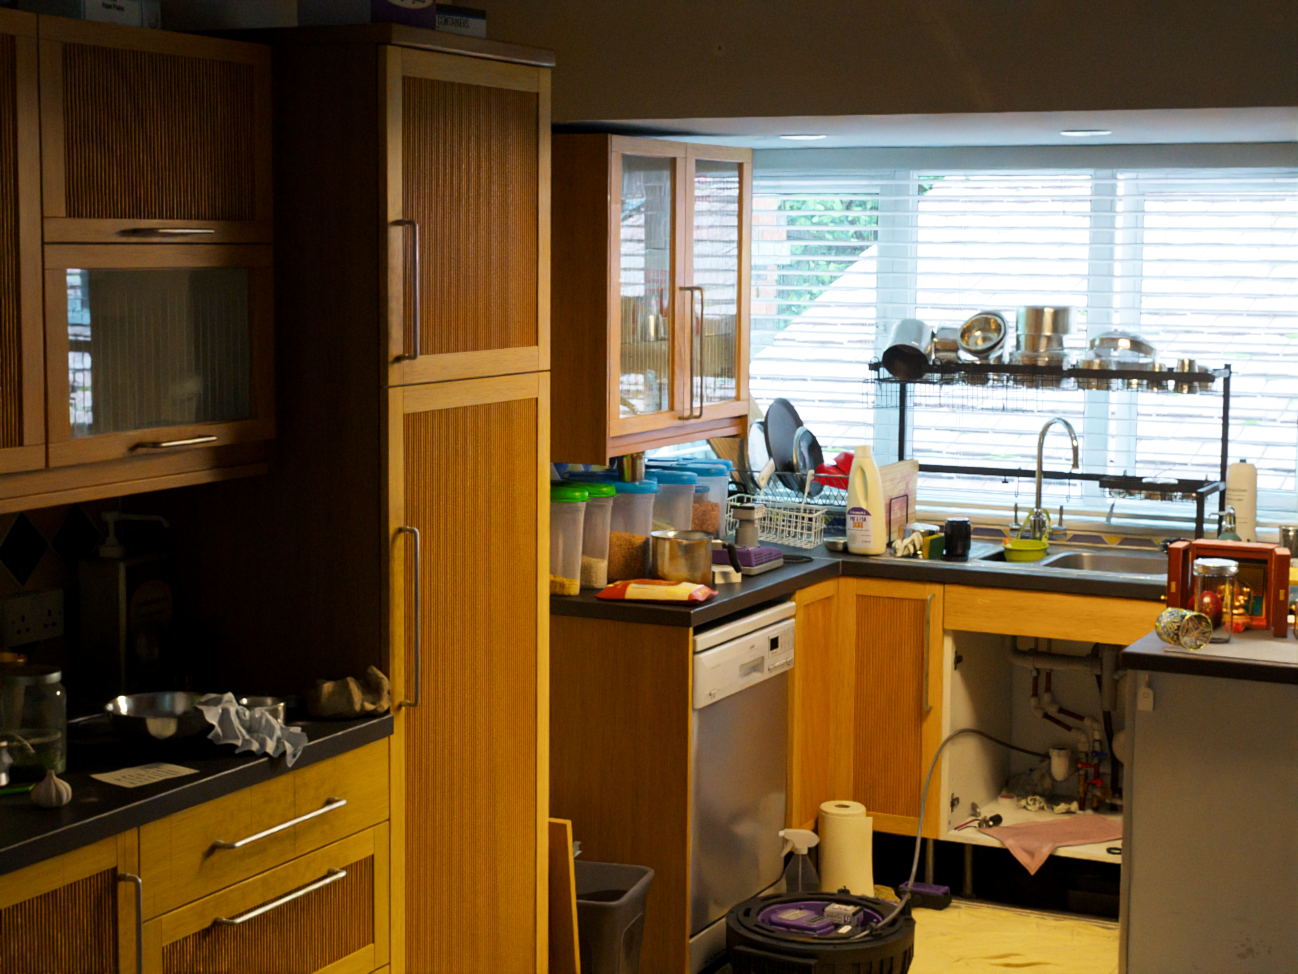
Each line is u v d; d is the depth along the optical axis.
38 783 3.346
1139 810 4.732
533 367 4.428
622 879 5.181
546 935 4.616
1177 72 4.472
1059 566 6.082
